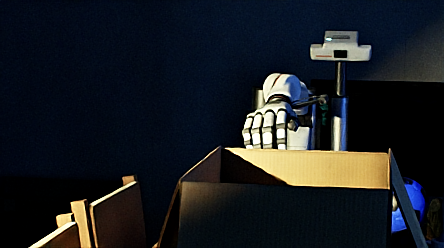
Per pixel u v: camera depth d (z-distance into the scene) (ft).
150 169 15.141
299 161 7.155
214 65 14.812
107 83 15.128
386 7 14.290
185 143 15.005
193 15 14.794
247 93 14.766
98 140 15.241
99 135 15.230
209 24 14.765
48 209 15.079
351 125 13.583
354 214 5.590
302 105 9.015
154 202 15.181
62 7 15.136
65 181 15.312
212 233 5.641
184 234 5.657
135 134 15.129
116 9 14.991
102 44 15.082
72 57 15.185
